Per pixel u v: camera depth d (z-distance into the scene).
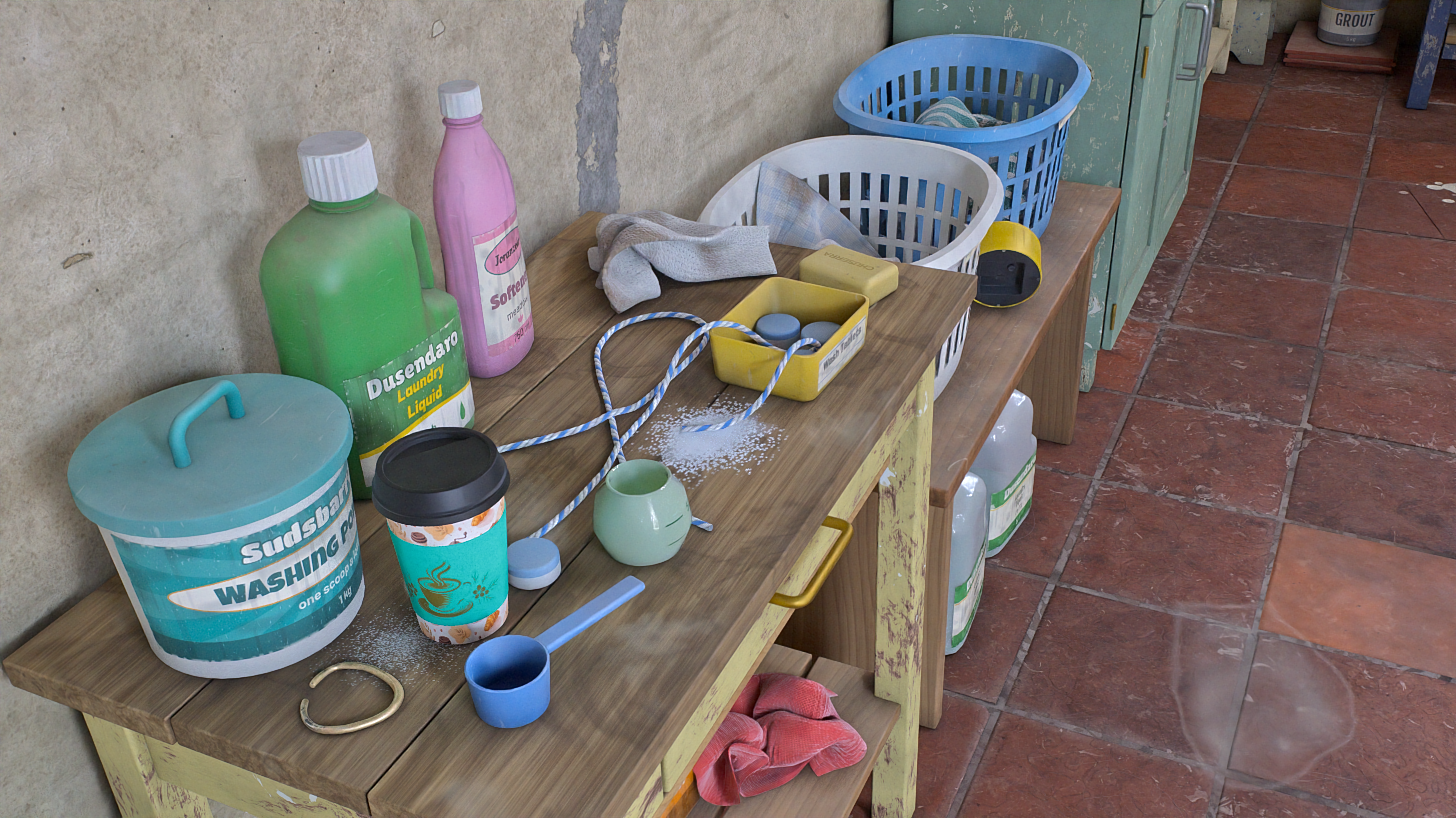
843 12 2.223
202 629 0.914
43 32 0.927
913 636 1.595
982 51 2.253
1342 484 2.351
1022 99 2.253
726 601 0.994
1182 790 1.807
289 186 1.163
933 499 1.623
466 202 1.181
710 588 1.007
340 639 0.976
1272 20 4.254
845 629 1.886
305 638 0.947
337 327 1.029
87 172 0.979
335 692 0.931
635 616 0.984
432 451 0.929
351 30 1.194
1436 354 2.693
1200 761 1.850
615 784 0.853
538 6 1.442
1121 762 1.850
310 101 1.165
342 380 1.052
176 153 1.047
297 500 0.885
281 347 1.057
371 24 1.215
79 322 0.998
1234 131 3.679
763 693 1.588
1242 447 2.454
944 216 1.889
